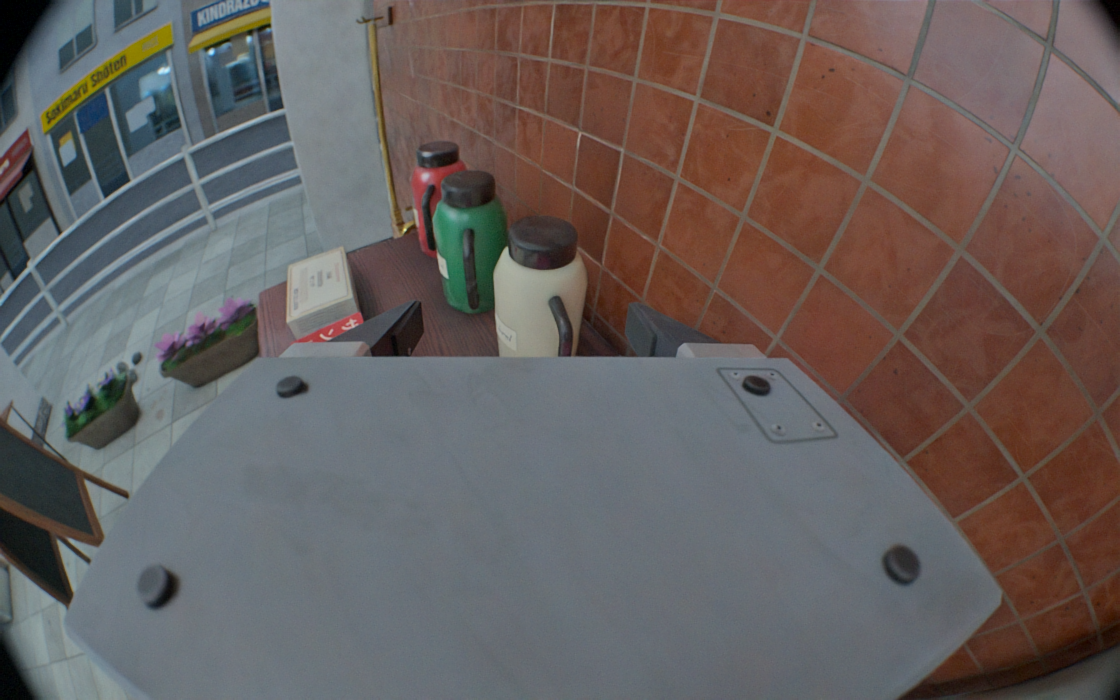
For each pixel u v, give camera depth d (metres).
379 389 0.064
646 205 0.352
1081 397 0.081
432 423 0.057
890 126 0.146
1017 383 0.126
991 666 0.126
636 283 0.416
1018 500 0.129
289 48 0.860
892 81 0.129
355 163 1.421
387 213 1.709
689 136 0.274
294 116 1.083
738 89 0.217
